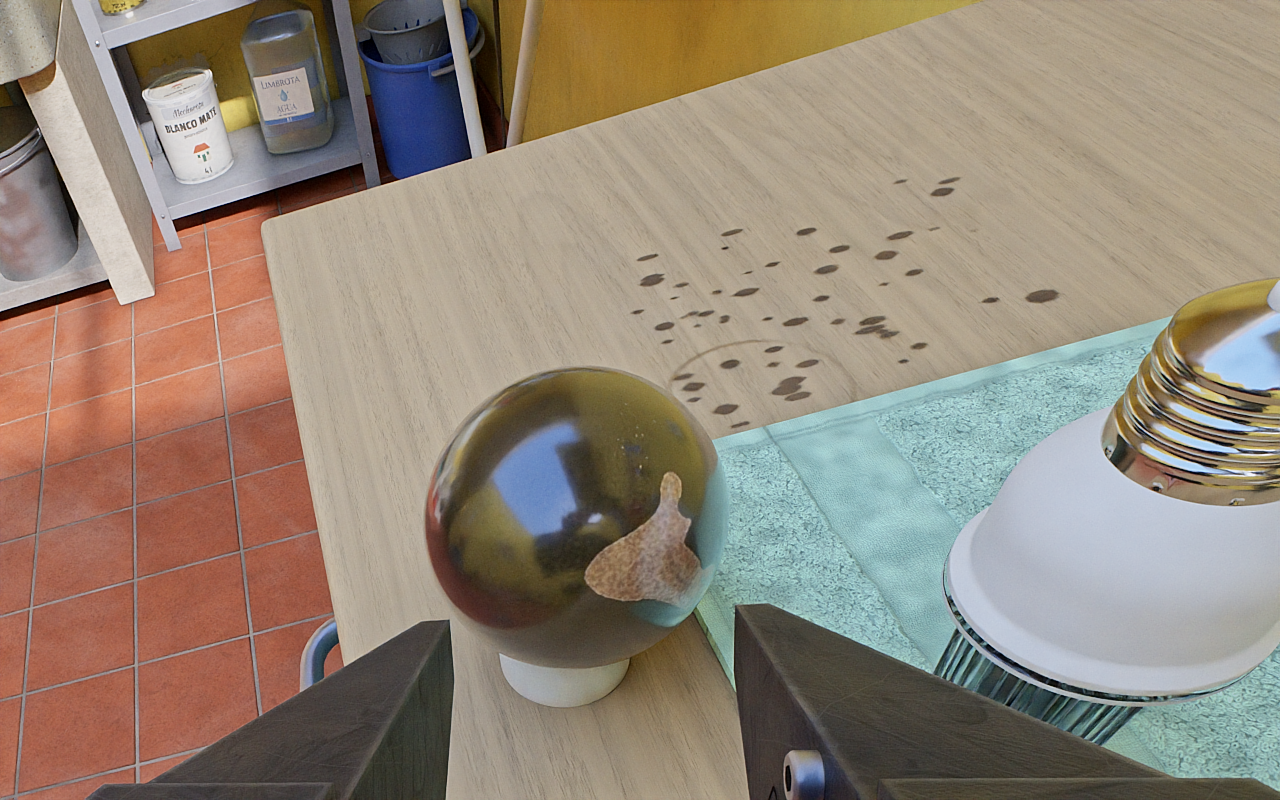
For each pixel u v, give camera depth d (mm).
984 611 156
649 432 176
